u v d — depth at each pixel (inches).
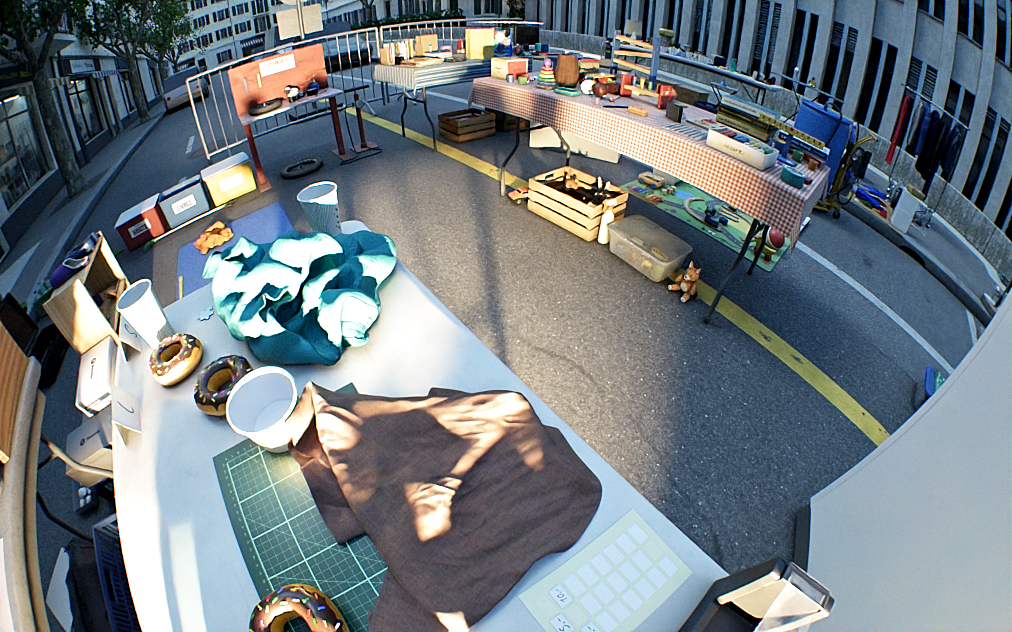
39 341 51.08
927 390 38.59
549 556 12.65
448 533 13.18
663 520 13.34
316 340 20.37
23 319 46.88
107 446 31.19
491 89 73.28
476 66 105.27
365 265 22.12
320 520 13.33
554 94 63.10
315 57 100.31
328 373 19.09
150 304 18.22
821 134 81.19
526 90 65.94
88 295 36.36
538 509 14.05
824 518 28.20
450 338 20.90
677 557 12.07
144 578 9.59
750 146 41.23
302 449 15.27
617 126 54.57
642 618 10.46
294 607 9.53
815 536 28.24
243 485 14.04
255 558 11.69
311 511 13.58
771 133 52.15
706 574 11.35
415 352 20.18
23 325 46.57
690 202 93.81
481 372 19.22
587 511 13.87
